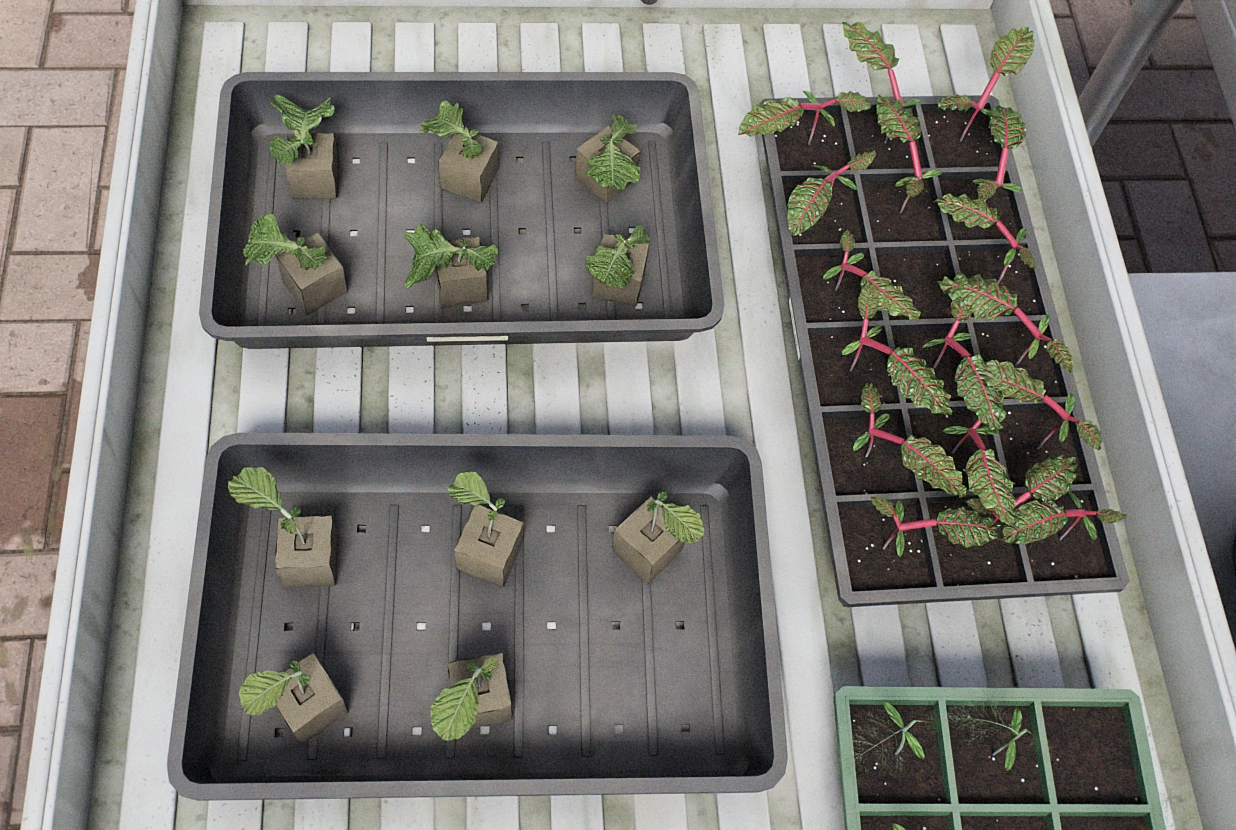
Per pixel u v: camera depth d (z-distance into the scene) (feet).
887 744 2.729
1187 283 5.442
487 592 2.974
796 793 2.839
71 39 6.618
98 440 2.862
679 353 3.307
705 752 2.842
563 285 3.368
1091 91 4.314
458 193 3.463
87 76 6.515
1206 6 3.487
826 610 3.037
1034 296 3.277
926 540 2.929
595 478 3.089
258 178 3.453
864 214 3.325
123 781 2.736
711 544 3.067
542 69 3.702
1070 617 3.072
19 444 5.584
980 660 2.990
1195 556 2.921
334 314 3.279
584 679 2.894
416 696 2.853
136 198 3.192
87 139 6.339
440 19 3.782
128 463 3.072
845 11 3.911
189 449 3.090
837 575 2.868
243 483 2.756
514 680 2.882
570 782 2.638
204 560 2.797
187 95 3.590
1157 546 3.037
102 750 2.776
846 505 2.966
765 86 3.754
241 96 3.423
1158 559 3.034
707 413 3.234
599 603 2.981
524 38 3.750
